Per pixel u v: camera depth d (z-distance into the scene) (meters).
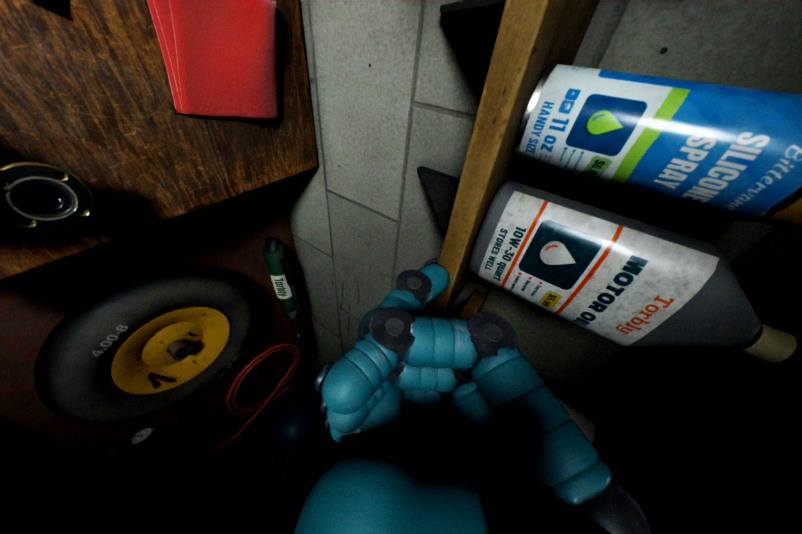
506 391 0.079
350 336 0.940
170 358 0.599
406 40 0.343
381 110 0.415
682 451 0.405
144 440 0.678
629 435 0.448
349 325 0.897
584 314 0.228
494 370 0.083
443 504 0.058
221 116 0.378
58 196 0.268
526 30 0.141
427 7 0.311
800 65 0.194
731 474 0.378
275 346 0.959
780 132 0.135
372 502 0.062
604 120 0.168
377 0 0.339
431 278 0.150
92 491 1.326
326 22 0.395
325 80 0.449
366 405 0.095
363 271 0.678
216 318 0.633
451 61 0.324
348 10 0.367
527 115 0.190
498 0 0.172
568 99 0.176
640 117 0.160
